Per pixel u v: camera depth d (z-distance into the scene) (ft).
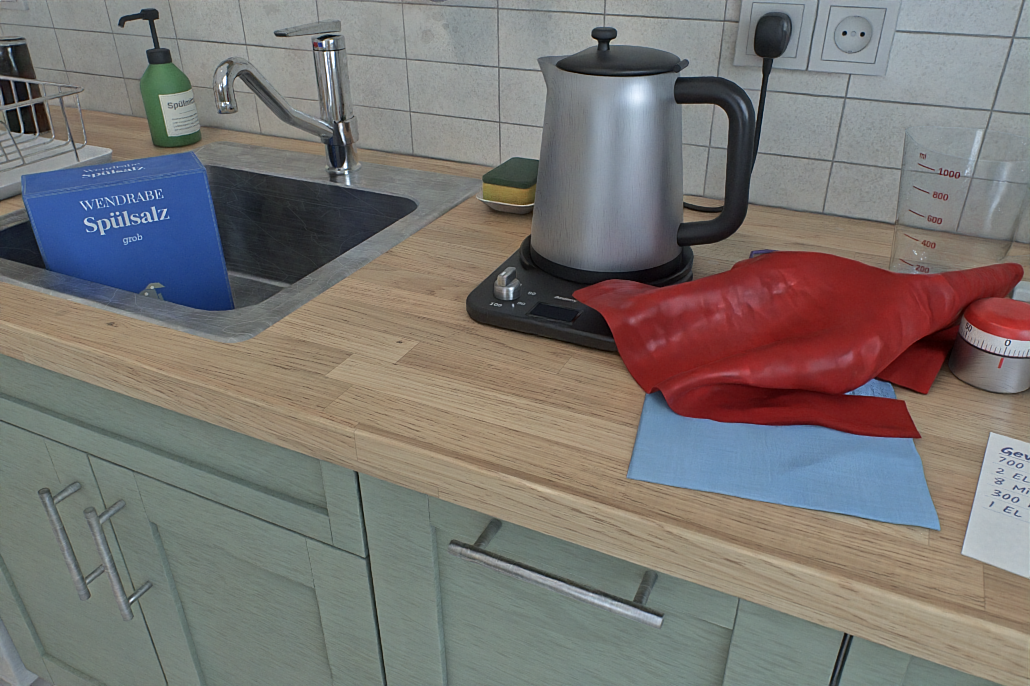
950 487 1.744
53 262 2.905
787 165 3.199
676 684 2.081
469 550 1.951
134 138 4.260
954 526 1.638
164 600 3.130
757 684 1.915
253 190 3.792
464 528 2.128
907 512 1.664
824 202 3.202
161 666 3.457
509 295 2.406
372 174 3.668
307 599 2.701
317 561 2.517
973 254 2.847
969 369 2.079
